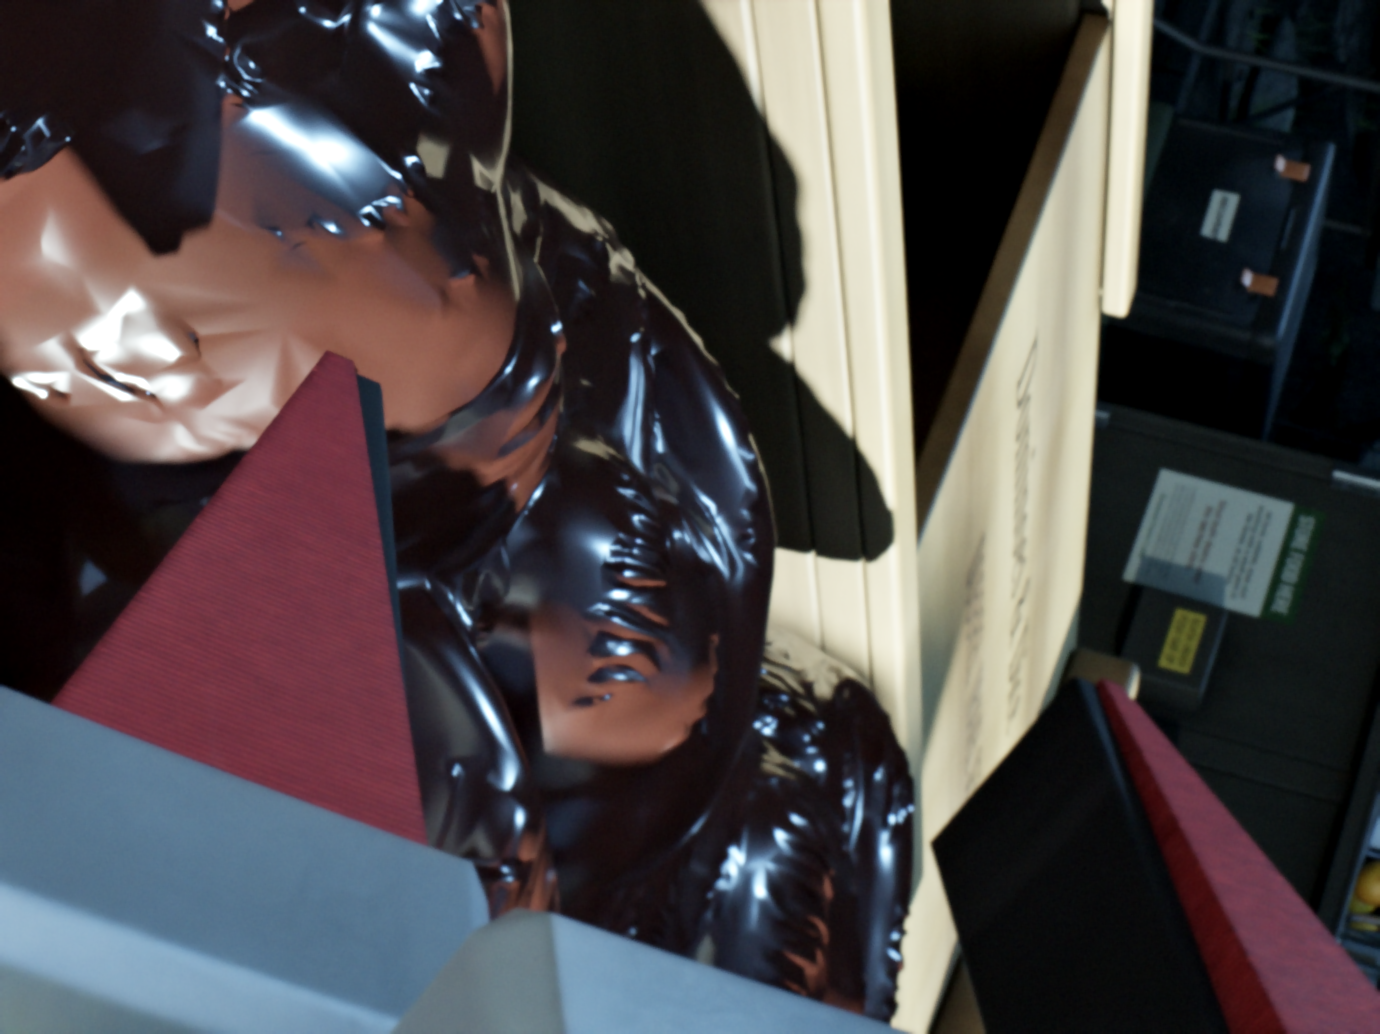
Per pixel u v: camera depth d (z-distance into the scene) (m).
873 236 0.234
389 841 0.085
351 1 0.143
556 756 0.165
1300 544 3.572
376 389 0.125
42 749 0.080
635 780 0.171
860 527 0.277
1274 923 0.119
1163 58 5.984
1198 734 3.400
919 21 0.383
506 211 0.157
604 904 0.190
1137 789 0.129
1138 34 0.362
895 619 0.289
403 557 0.153
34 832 0.077
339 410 0.120
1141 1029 0.116
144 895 0.077
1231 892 0.120
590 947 0.064
